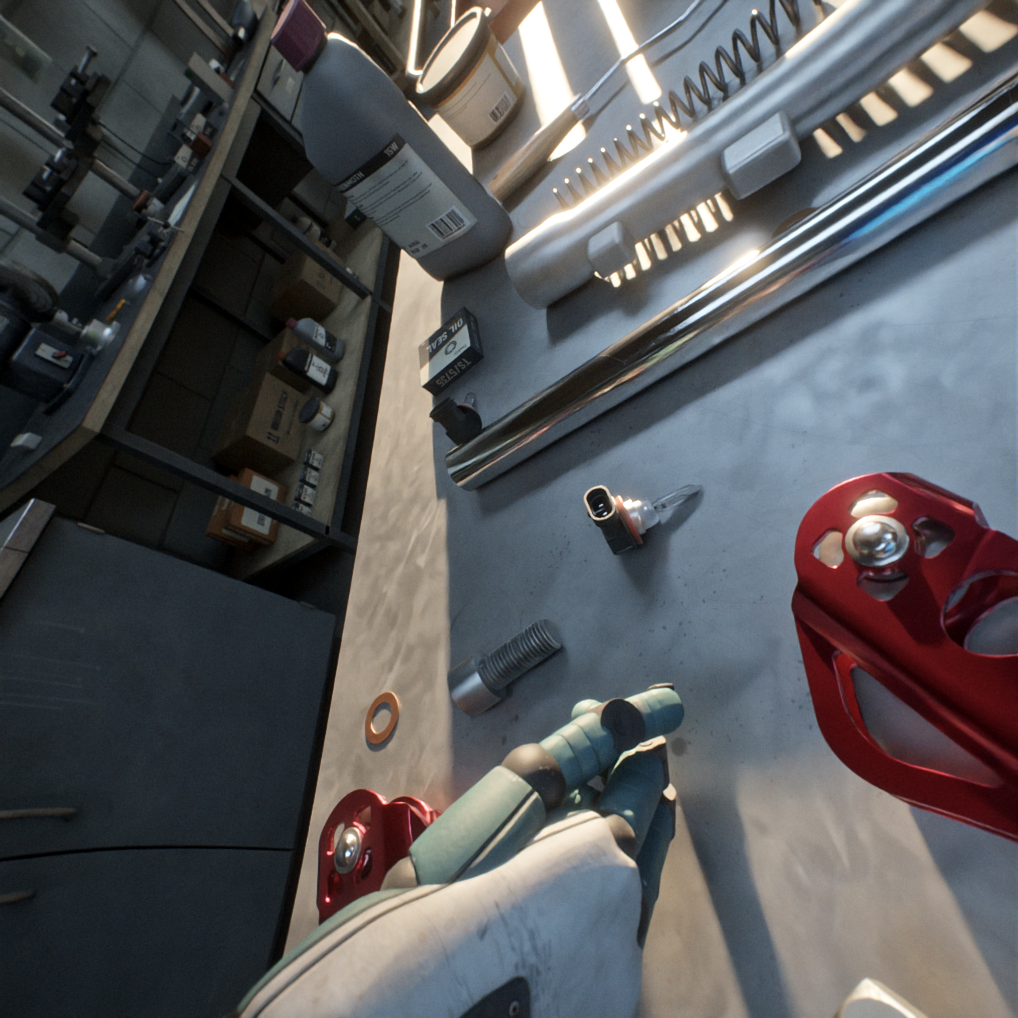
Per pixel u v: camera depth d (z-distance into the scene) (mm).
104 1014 1254
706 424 360
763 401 342
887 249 336
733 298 349
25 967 1205
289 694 1684
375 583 505
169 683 1470
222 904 1406
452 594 437
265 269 3099
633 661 321
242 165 2784
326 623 1856
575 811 194
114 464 2173
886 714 243
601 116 608
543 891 172
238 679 1594
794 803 250
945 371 288
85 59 2184
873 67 364
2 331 1701
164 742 1421
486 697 348
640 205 433
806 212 383
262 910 1459
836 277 348
